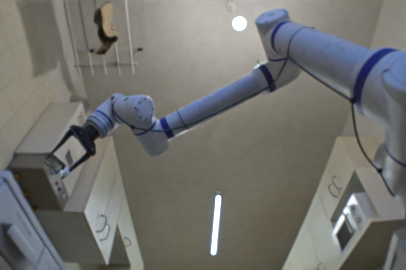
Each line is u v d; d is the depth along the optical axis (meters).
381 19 1.928
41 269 0.580
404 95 0.404
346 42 0.630
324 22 1.998
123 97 1.006
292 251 3.036
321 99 2.411
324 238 2.252
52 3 1.666
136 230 3.541
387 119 0.477
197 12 1.964
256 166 2.884
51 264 0.628
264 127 2.589
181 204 3.228
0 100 1.226
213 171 2.916
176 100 2.406
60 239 1.686
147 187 3.050
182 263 4.069
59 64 1.832
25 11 1.380
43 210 1.507
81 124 1.726
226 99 1.018
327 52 0.648
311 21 1.996
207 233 3.590
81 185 1.666
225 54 2.163
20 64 1.377
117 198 2.196
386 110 0.471
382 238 1.591
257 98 2.404
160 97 2.386
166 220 3.411
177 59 2.183
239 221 3.445
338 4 1.910
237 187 3.068
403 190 0.521
